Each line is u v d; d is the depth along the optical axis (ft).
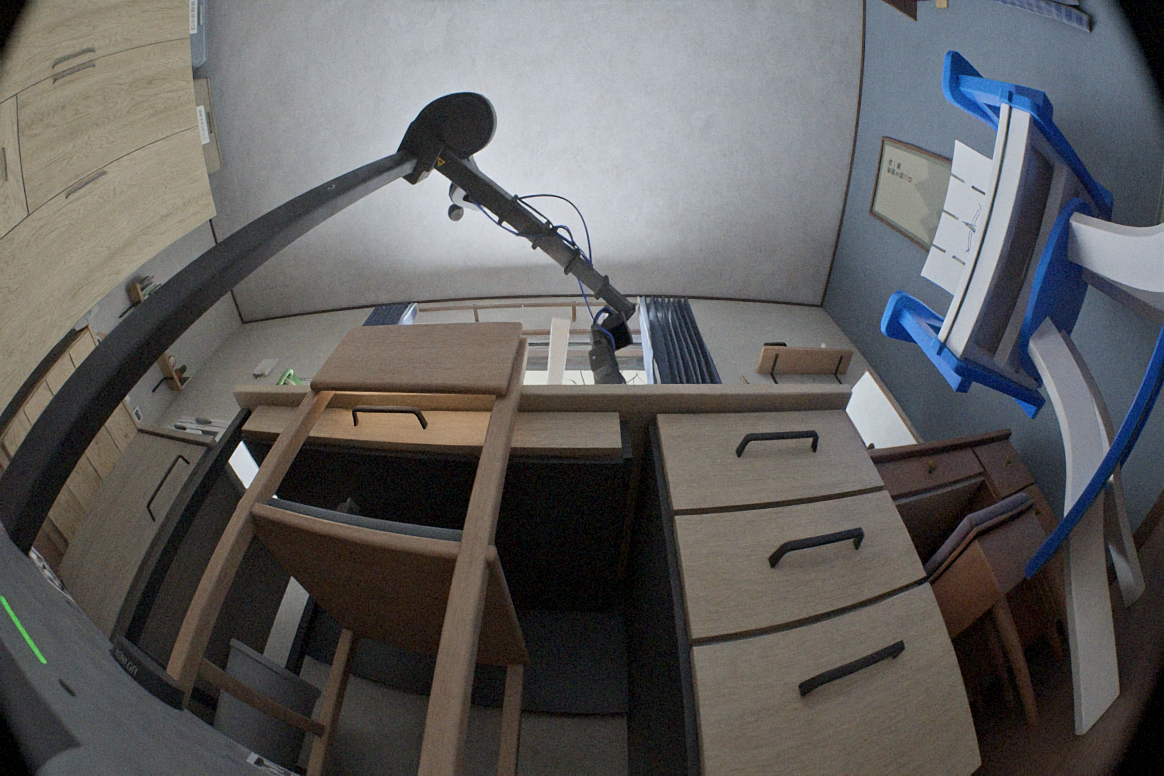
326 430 1.961
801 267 7.054
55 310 1.480
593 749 2.218
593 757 2.168
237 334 7.602
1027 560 1.002
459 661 0.924
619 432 1.930
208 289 0.773
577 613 2.942
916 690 0.759
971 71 0.916
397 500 2.141
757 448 1.799
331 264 7.305
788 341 6.372
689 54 4.996
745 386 2.010
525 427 1.974
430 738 0.742
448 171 2.340
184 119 3.597
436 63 5.148
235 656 1.371
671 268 7.318
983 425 2.959
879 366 5.491
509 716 1.686
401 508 2.187
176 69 2.874
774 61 4.821
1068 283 0.683
